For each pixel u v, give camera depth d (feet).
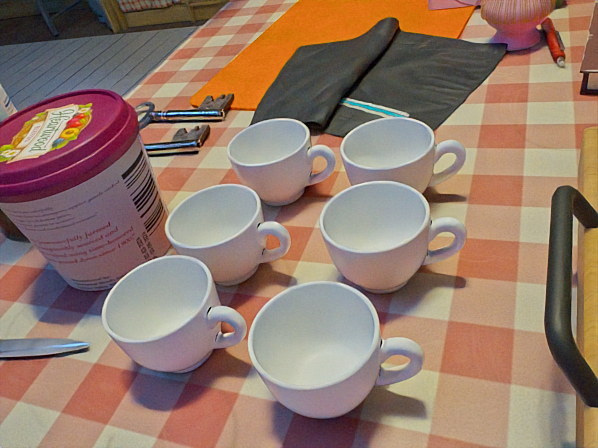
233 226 1.271
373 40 1.891
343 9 2.347
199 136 1.712
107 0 11.126
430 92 1.620
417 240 0.963
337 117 1.636
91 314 1.231
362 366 0.778
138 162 1.194
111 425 0.990
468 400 0.872
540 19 1.656
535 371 0.884
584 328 0.805
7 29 13.857
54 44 11.830
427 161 1.154
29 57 11.499
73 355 1.146
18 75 10.715
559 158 1.281
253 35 2.388
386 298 1.072
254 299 1.152
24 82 10.301
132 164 1.170
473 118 1.493
